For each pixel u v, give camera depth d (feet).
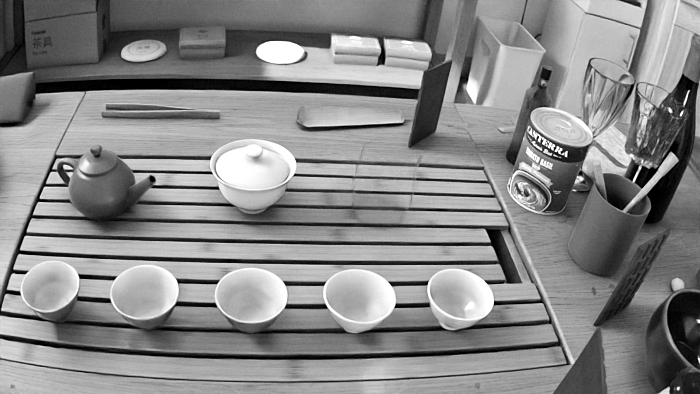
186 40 6.697
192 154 2.408
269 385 1.604
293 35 7.769
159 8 7.385
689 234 2.472
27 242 1.880
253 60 7.013
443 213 2.346
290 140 2.581
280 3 7.635
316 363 1.705
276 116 2.725
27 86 2.473
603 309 1.882
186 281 1.896
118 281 1.663
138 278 1.721
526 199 2.405
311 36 7.812
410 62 7.323
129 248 1.952
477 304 1.878
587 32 7.041
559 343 1.897
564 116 2.377
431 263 2.130
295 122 2.704
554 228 2.349
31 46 6.161
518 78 7.310
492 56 7.301
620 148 2.901
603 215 2.009
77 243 1.926
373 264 2.095
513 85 7.380
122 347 1.628
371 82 6.972
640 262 1.767
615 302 1.872
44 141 2.349
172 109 2.617
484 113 3.041
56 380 1.461
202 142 2.485
